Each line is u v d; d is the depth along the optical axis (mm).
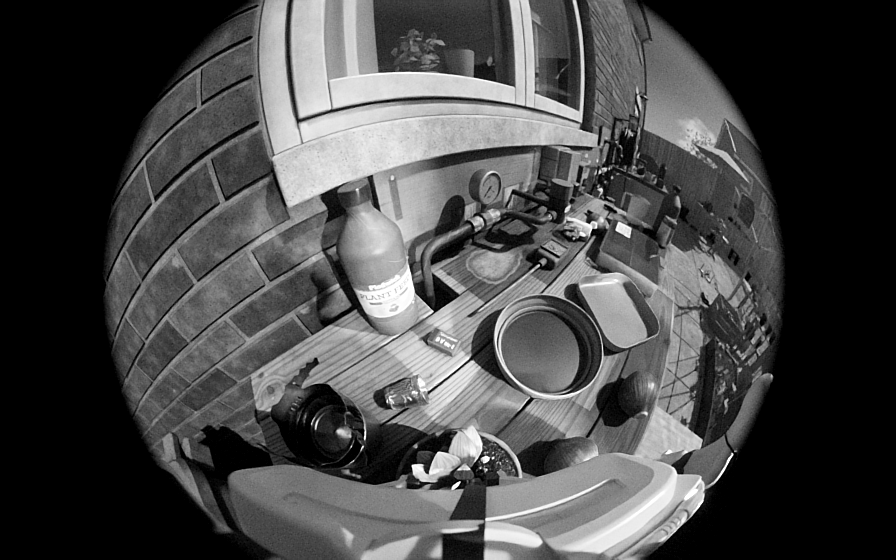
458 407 249
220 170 129
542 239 519
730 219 1293
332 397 219
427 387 273
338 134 193
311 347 320
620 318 317
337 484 64
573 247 491
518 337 316
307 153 182
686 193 2476
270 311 279
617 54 488
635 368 241
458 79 303
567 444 161
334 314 379
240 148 136
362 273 239
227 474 252
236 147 131
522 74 370
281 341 317
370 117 275
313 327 357
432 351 315
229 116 97
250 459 349
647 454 209
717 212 1725
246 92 94
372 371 292
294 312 317
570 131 517
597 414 208
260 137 149
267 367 282
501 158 422
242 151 141
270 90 139
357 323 358
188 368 159
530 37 283
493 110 415
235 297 219
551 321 331
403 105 294
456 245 520
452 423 233
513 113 458
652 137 2577
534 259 461
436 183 355
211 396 210
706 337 848
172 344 126
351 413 163
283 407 159
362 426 173
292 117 193
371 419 212
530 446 198
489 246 504
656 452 199
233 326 233
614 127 948
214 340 204
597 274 375
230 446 267
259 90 121
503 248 496
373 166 248
